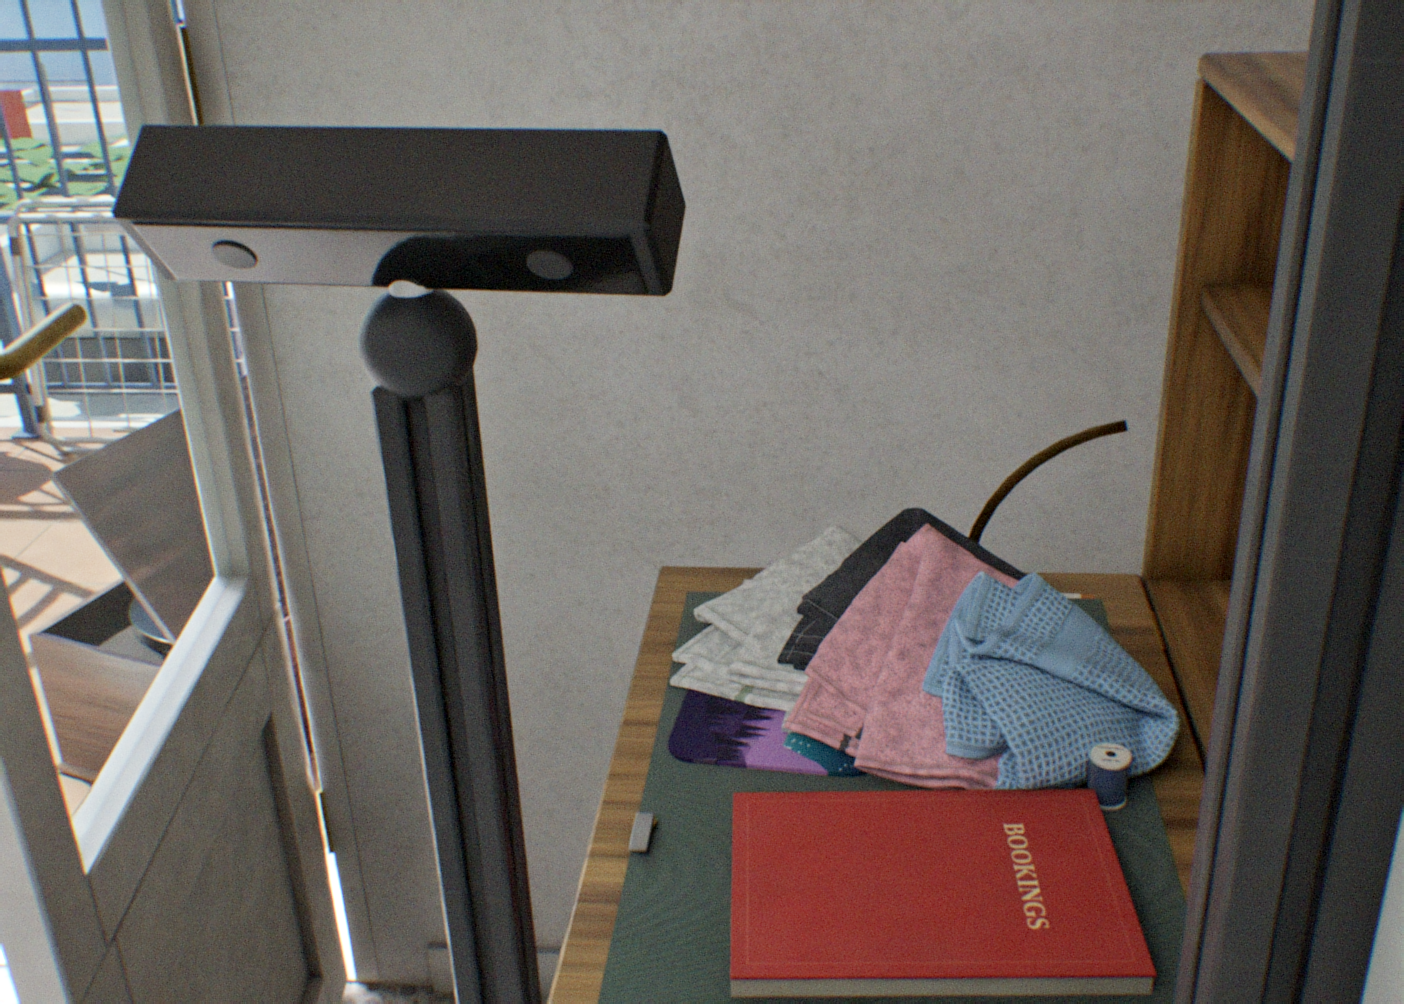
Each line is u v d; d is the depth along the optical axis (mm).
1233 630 396
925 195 1380
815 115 1357
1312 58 334
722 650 1195
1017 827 976
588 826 1744
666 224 328
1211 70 1077
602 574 1591
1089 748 1023
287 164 334
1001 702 1023
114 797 1210
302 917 1728
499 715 405
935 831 975
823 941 887
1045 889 922
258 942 1566
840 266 1417
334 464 1562
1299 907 407
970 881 931
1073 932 887
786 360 1464
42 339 949
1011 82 1328
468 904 422
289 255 341
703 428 1505
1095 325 1420
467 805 411
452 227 323
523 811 1743
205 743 1386
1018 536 1526
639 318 1459
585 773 1710
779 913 910
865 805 1001
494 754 397
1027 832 971
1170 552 1283
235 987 1489
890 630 1107
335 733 1718
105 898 1152
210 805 1394
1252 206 1147
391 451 359
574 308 1461
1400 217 315
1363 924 396
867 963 870
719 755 1083
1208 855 423
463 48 1360
